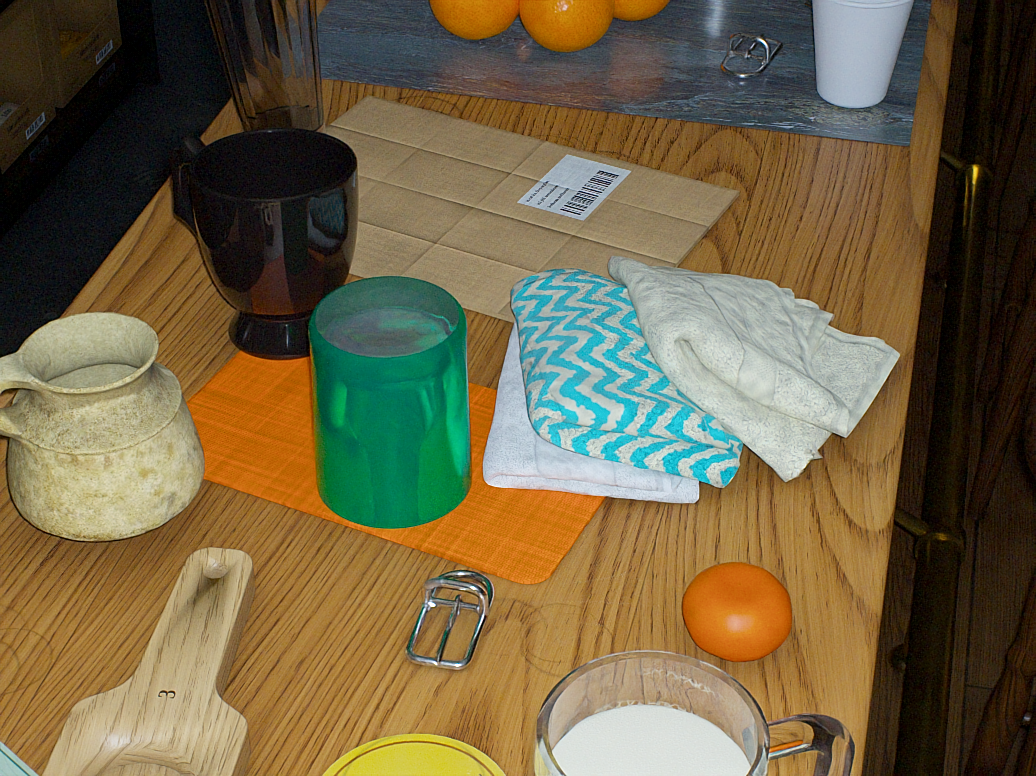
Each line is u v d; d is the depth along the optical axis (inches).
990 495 104.72
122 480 37.74
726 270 48.16
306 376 44.22
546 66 57.23
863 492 41.01
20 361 37.52
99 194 134.01
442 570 38.93
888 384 44.21
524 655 36.94
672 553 39.38
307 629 37.51
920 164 52.57
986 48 133.20
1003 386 100.89
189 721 34.37
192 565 37.76
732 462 40.56
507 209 50.24
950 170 137.15
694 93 55.85
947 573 88.85
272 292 43.08
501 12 57.24
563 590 38.46
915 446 110.97
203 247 43.40
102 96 137.96
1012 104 129.92
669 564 39.11
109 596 38.27
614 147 53.30
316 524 40.09
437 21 59.72
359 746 34.91
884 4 52.46
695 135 53.87
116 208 132.47
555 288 44.90
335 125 53.95
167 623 36.41
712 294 43.07
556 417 40.16
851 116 54.73
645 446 40.38
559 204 50.46
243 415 42.99
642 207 50.35
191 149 44.63
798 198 51.06
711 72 56.94
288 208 41.80
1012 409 101.30
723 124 54.32
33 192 132.82
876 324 46.22
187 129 141.75
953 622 86.78
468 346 45.41
